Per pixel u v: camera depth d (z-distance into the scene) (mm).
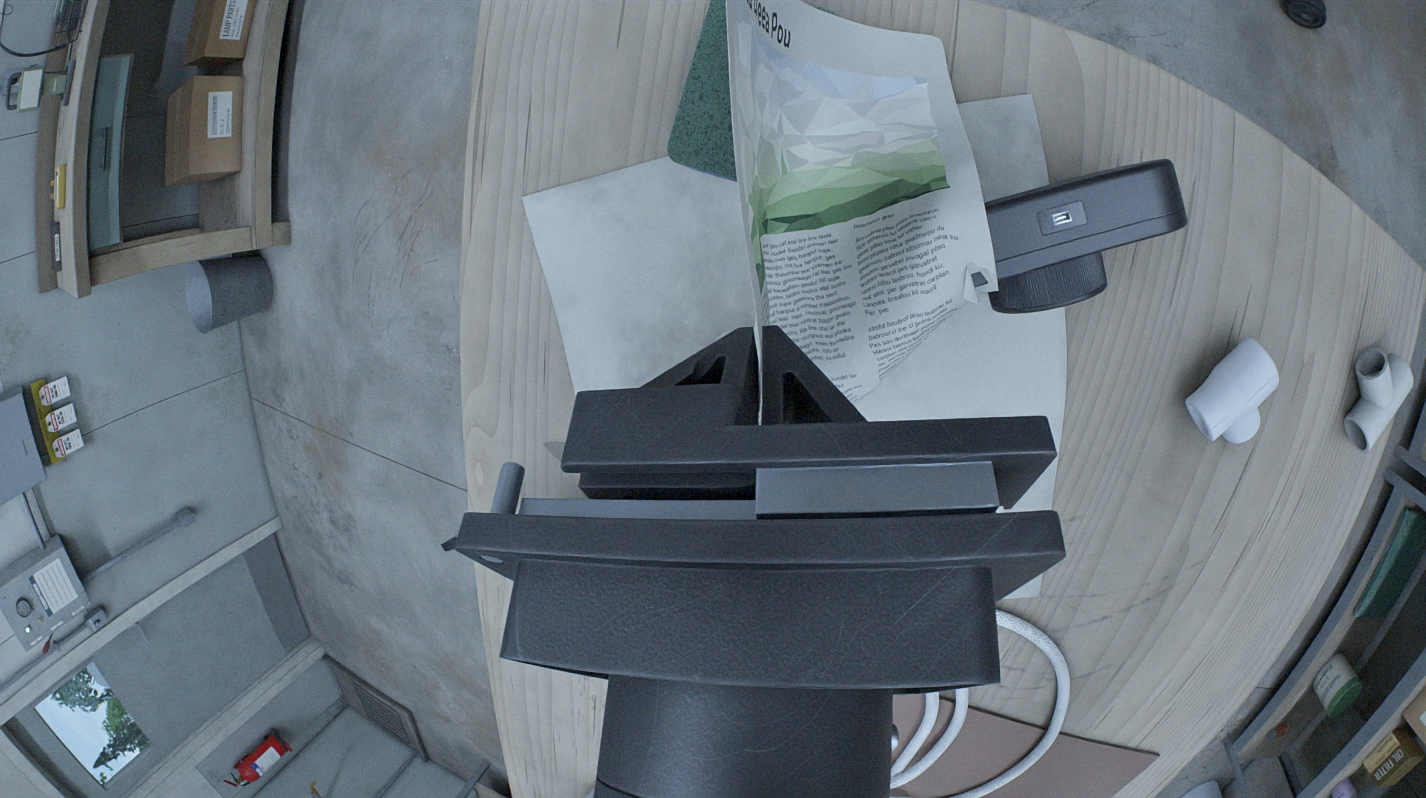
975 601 67
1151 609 251
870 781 68
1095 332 221
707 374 120
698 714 71
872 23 207
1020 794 335
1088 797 312
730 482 94
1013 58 189
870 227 199
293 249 1594
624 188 282
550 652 78
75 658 1093
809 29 182
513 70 277
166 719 1651
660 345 310
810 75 194
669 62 248
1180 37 554
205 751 1795
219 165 1242
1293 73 400
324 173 1423
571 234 303
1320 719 634
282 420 1982
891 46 198
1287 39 366
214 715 1982
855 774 67
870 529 73
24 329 853
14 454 826
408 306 1477
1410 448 401
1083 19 652
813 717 69
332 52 1250
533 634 80
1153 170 131
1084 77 177
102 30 526
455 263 1363
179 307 1573
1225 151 152
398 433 1692
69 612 1046
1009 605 290
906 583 71
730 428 88
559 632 79
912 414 273
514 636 81
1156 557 241
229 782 1858
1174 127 164
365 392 1687
